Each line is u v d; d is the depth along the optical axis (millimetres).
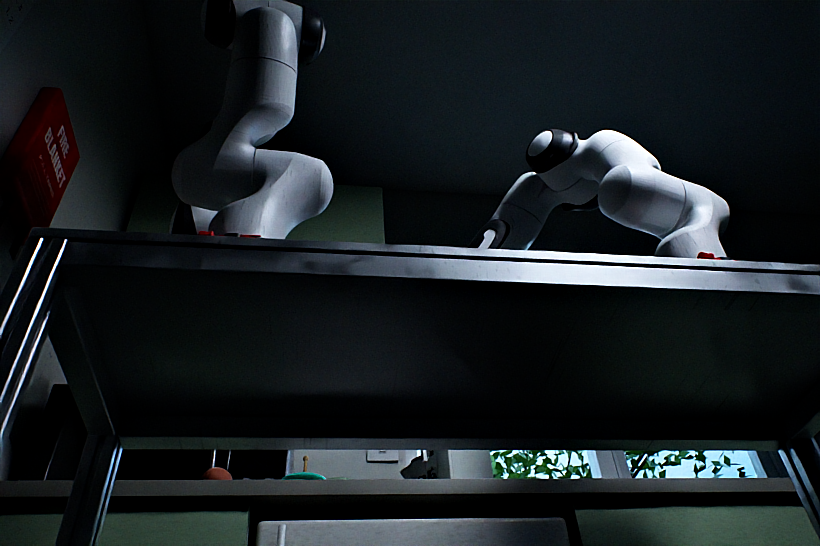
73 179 1620
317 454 1928
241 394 989
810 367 1050
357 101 2466
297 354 932
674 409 1110
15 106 1304
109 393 936
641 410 1104
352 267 783
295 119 2500
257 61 1129
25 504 1157
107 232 765
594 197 1539
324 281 777
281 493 1211
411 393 1020
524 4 2251
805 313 951
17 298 691
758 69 2494
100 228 1831
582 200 1544
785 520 1335
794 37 2412
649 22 2330
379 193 2255
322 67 2359
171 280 757
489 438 1058
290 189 1091
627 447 1110
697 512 1320
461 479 1277
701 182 2867
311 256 786
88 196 1727
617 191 1195
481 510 1314
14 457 1366
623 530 1274
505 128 2598
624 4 2276
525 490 1280
